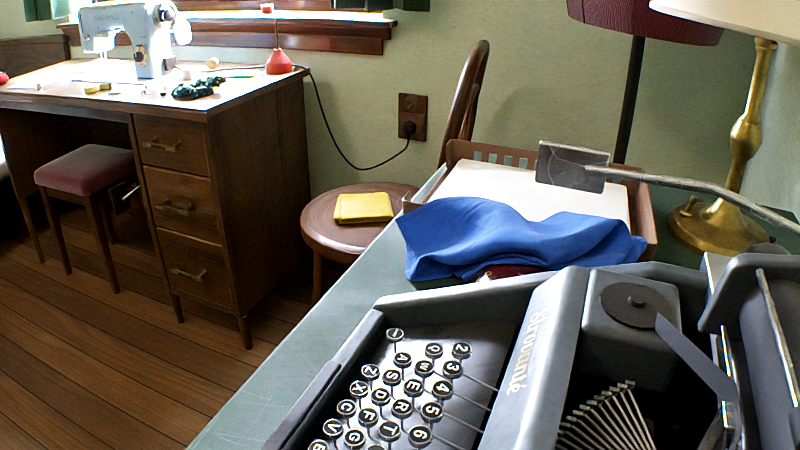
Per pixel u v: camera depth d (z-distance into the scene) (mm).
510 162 865
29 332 1544
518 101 1396
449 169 817
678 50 1166
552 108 1367
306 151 1630
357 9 1590
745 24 423
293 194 1609
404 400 313
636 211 702
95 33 1447
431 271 570
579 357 309
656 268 345
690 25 754
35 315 1625
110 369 1430
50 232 2142
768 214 229
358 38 1477
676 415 364
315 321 502
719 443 187
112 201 1446
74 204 2391
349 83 1574
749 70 1109
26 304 1675
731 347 247
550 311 325
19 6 2043
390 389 356
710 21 449
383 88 1538
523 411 252
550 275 385
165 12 1333
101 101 1269
